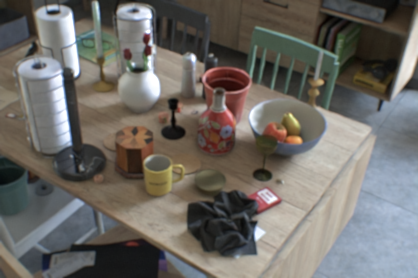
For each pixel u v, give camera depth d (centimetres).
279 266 136.7
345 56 325.5
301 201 151.9
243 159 166.2
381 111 322.6
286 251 140.7
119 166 158.3
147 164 151.6
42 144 162.1
